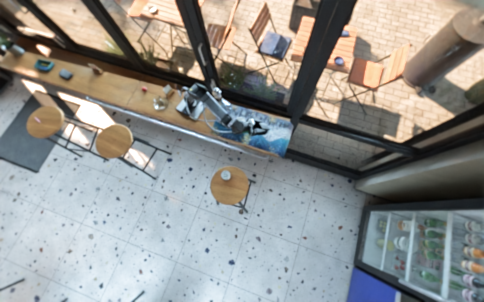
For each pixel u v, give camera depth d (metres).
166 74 1.661
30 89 2.971
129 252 2.327
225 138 1.576
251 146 1.554
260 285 2.211
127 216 2.440
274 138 1.566
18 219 2.451
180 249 2.327
